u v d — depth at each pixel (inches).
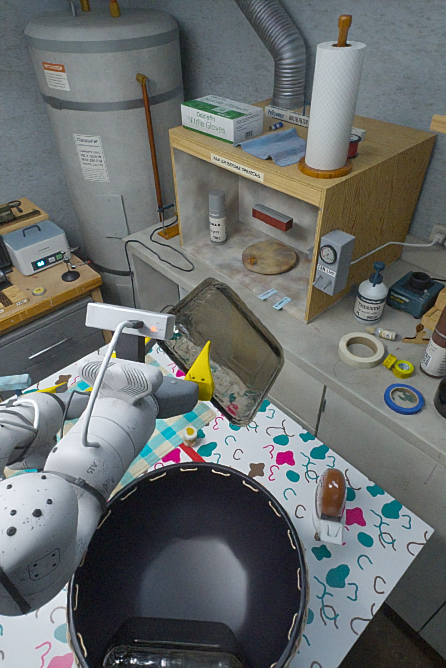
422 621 51.92
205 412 46.63
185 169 54.74
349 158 43.01
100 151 64.14
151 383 17.32
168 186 71.01
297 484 40.48
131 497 34.65
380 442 42.05
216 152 46.60
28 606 12.42
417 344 46.16
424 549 44.97
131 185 67.80
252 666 28.70
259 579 33.40
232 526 35.99
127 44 56.37
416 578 48.57
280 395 51.66
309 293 46.09
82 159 65.79
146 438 18.26
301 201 55.22
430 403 40.40
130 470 41.77
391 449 41.34
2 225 65.72
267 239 61.84
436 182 50.84
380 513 38.36
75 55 56.35
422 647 56.44
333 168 39.78
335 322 49.06
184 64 72.20
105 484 15.53
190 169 55.28
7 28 66.20
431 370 41.91
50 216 84.35
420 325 45.35
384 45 48.27
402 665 55.14
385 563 35.39
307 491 39.96
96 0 72.28
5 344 60.53
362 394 41.33
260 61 60.98
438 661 55.41
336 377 42.97
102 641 29.46
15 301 59.51
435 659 55.56
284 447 43.40
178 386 20.67
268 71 60.75
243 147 45.37
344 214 42.55
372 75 50.63
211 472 35.63
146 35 57.19
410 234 55.92
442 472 37.82
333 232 42.02
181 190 55.93
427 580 47.19
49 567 12.54
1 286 63.30
